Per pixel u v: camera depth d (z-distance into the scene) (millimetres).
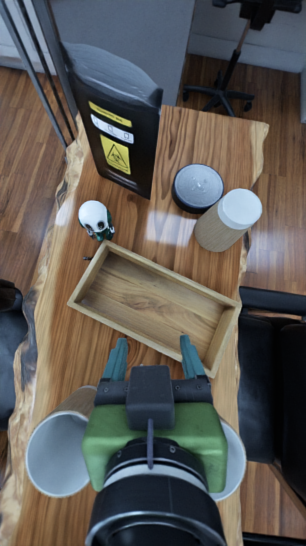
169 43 551
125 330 313
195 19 1359
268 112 1451
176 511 74
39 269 395
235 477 235
